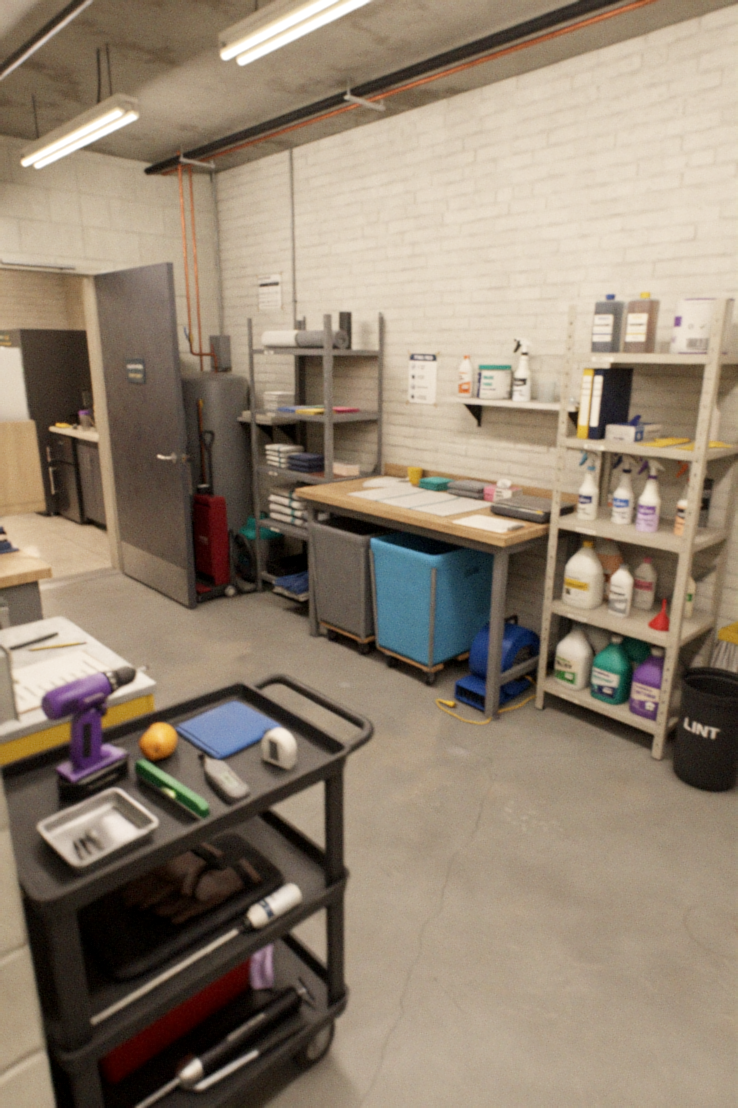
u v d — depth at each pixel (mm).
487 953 2004
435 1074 1668
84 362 7005
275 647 4053
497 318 3627
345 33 2862
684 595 2750
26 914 1486
